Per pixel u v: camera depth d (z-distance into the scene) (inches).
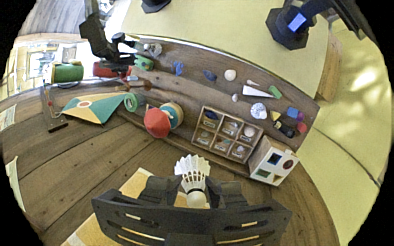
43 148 5.98
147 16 16.92
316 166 22.45
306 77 12.83
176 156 17.70
